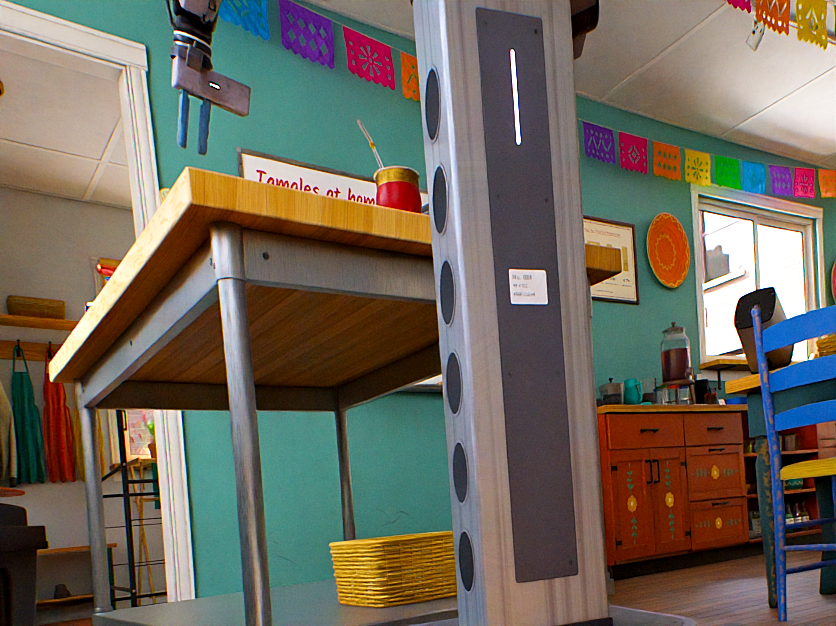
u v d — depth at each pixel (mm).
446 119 892
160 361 2246
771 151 6517
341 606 1789
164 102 3785
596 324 5351
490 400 896
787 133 6249
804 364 2651
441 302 961
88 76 4774
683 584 4244
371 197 4365
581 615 934
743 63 5183
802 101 5783
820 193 6964
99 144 5528
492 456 895
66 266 6284
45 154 5641
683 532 5108
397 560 1655
